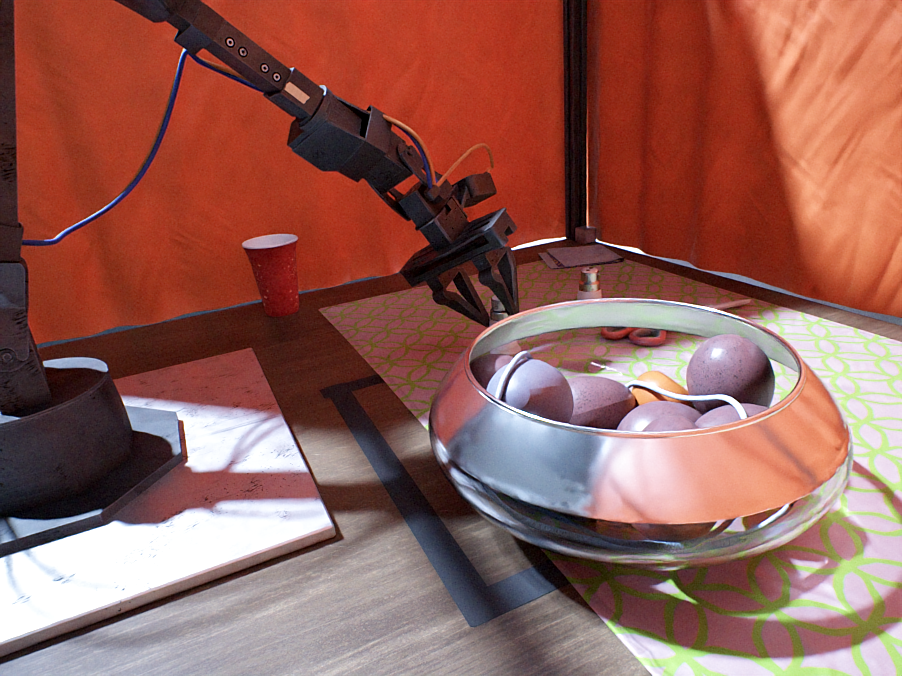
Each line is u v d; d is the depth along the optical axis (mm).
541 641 342
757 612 346
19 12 763
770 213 823
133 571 406
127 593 388
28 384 462
